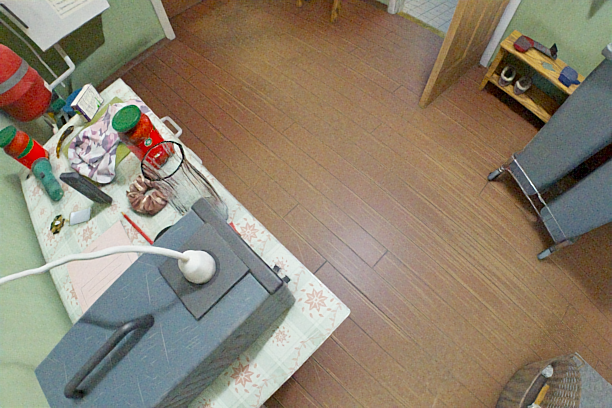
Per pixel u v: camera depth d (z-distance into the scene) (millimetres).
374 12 2024
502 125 1573
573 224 1034
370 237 1325
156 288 306
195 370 280
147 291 304
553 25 1212
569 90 1192
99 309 296
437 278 1245
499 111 1617
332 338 1163
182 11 2149
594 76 703
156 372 271
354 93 1664
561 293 1187
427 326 1169
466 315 1178
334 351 1143
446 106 1624
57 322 457
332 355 1137
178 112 1648
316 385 1093
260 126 1581
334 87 1685
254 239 535
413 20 1980
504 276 1235
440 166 1462
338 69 1748
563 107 879
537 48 1292
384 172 1452
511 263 1257
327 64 1769
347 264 1280
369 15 2005
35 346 359
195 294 297
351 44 1851
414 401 1055
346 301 1219
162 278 310
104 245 531
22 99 764
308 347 463
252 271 310
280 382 442
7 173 605
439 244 1304
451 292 1219
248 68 1774
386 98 1646
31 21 987
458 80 1716
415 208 1374
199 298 295
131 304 299
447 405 1040
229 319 293
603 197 840
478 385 1062
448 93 1667
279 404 1066
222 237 325
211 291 298
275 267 512
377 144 1518
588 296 1169
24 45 1181
